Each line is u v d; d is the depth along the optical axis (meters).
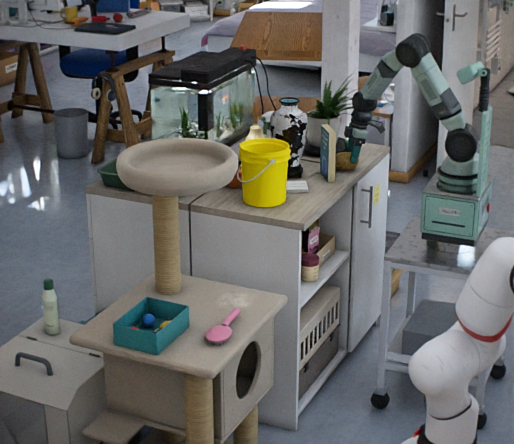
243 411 3.275
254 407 3.415
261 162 3.503
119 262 3.835
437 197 3.584
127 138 6.348
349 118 4.825
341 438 3.713
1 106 7.126
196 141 3.266
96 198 3.777
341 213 3.964
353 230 3.979
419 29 5.983
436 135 6.733
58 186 6.157
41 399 3.242
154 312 3.172
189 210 3.629
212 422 3.062
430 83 3.556
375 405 3.892
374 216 4.165
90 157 6.655
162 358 2.955
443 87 3.569
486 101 3.423
